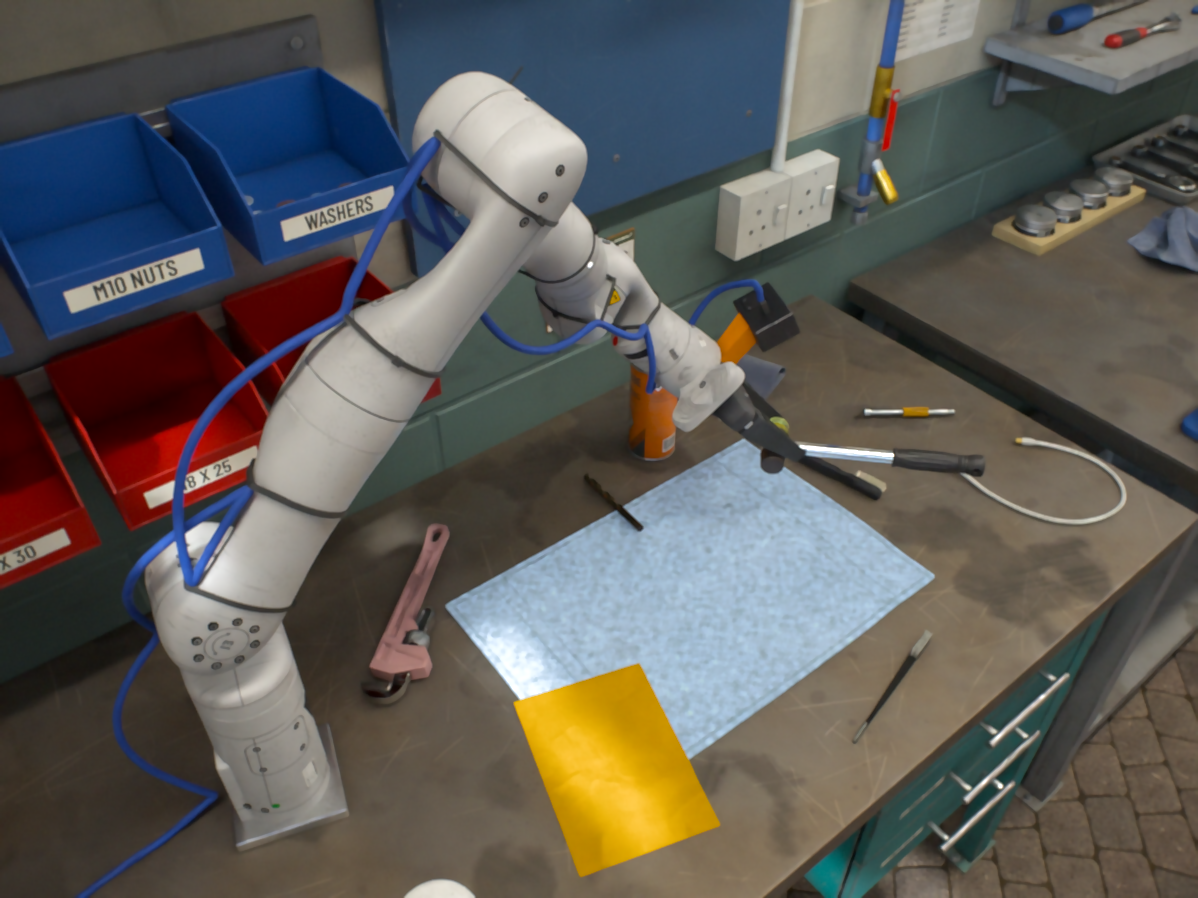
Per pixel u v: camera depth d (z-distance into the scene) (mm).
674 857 961
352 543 1278
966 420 1466
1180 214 1848
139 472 943
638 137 1250
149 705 1091
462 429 1368
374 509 1325
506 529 1297
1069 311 1688
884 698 1092
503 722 1077
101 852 962
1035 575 1235
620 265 985
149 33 866
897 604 1197
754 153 1402
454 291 692
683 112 1275
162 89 885
